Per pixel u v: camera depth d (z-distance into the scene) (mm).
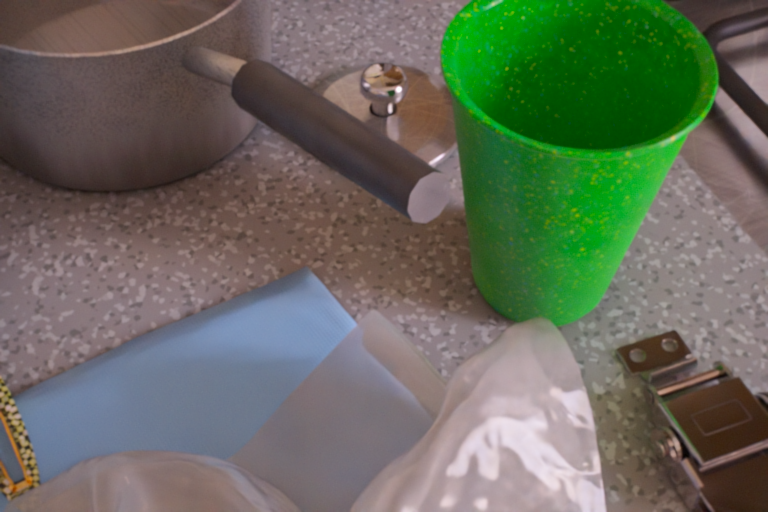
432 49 524
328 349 411
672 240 450
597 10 387
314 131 353
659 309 428
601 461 385
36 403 394
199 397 396
